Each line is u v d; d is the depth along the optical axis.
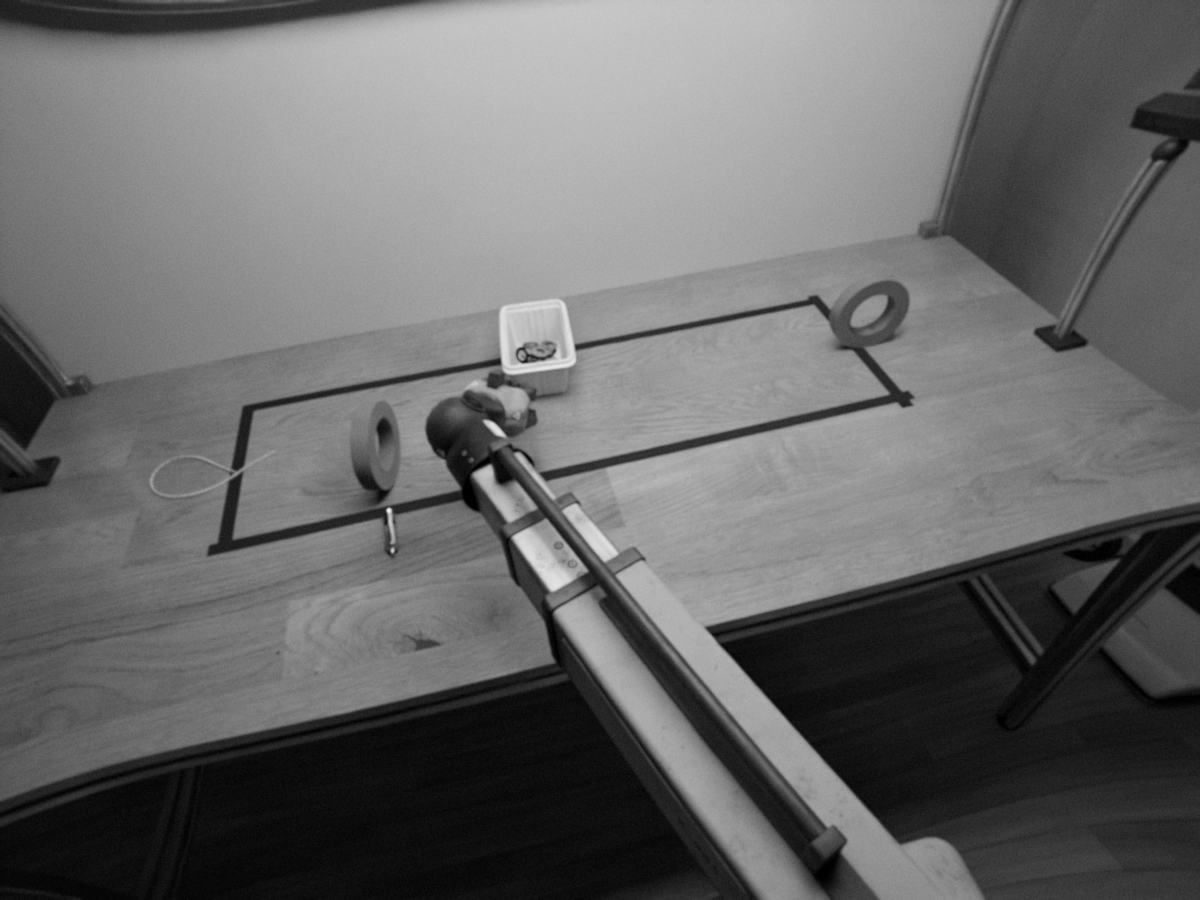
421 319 1.297
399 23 0.964
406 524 0.936
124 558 0.925
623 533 0.898
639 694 0.483
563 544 0.595
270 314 1.222
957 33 1.150
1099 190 1.703
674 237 1.299
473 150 1.110
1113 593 1.113
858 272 1.321
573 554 0.586
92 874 1.389
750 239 1.339
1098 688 1.505
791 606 0.805
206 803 1.459
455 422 0.737
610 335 1.228
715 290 1.310
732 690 0.480
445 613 0.828
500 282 1.281
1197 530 0.954
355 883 1.329
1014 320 1.177
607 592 0.518
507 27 0.999
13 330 1.106
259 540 0.933
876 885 0.386
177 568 0.906
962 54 1.176
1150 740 1.429
